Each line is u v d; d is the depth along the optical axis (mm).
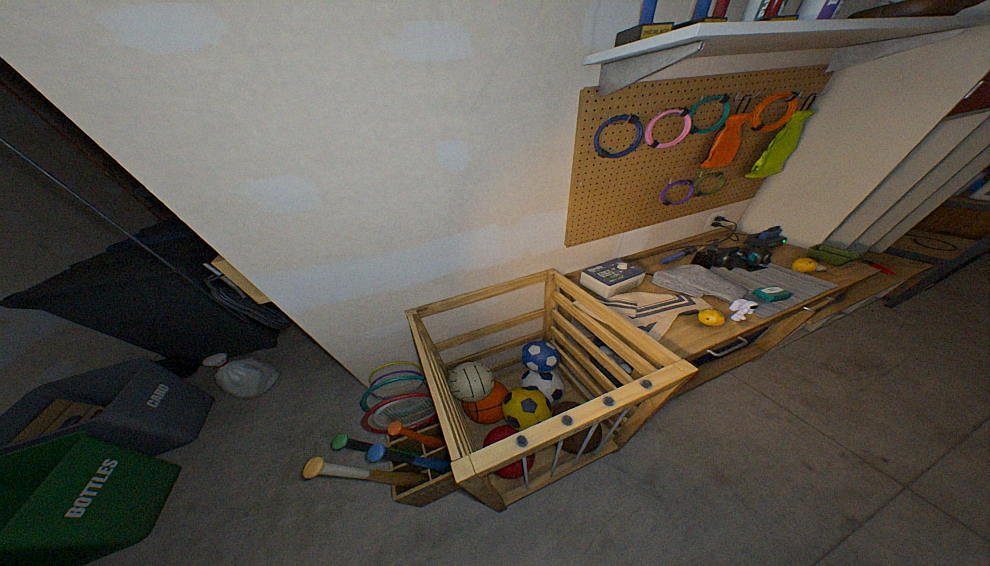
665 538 957
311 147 540
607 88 635
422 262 824
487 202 771
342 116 527
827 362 1481
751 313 868
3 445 1099
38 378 1311
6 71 1749
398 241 748
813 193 1095
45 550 868
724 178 1072
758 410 1299
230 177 524
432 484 929
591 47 609
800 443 1166
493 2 499
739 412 1299
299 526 1082
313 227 641
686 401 1369
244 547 1043
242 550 1036
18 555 831
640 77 559
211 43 412
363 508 1113
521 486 1022
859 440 1155
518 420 1059
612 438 1184
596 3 558
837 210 1056
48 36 360
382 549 1001
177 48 404
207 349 1789
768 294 891
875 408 1258
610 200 917
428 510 1088
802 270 1000
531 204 833
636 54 532
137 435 1235
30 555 856
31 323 1369
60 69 379
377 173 616
